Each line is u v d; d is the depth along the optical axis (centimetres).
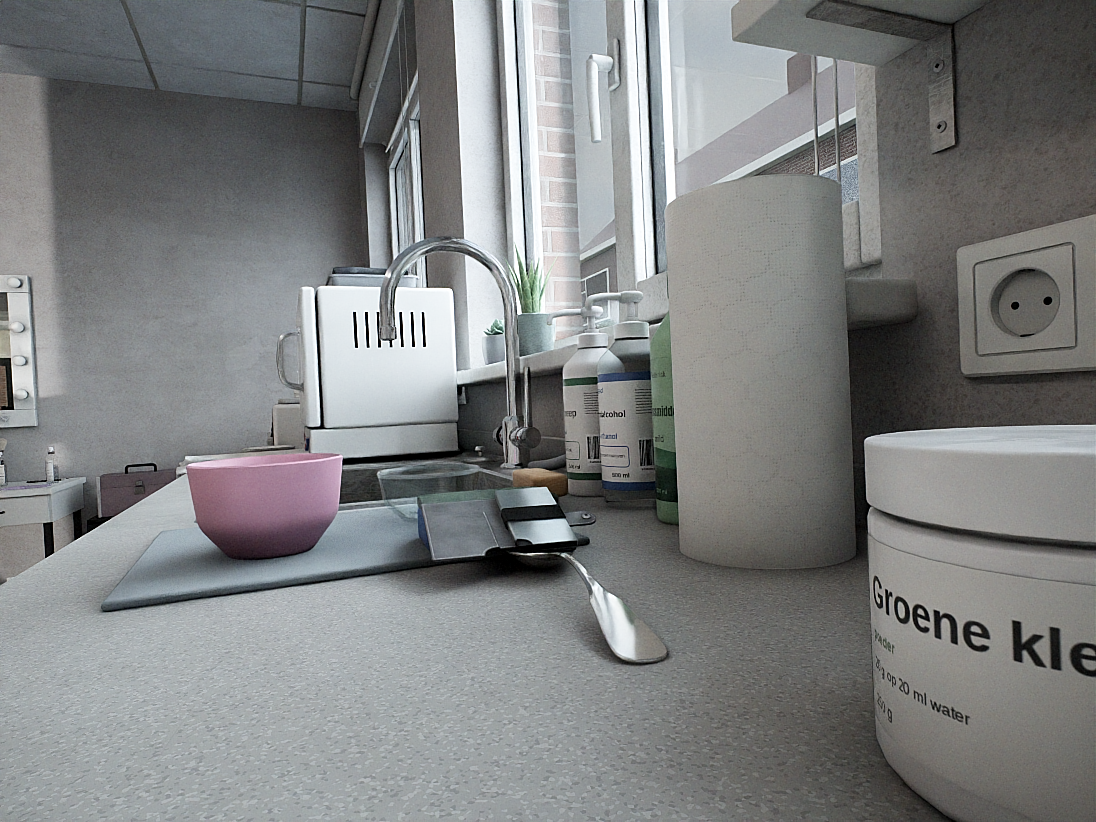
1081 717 13.7
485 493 50.7
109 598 37.9
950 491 15.5
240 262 331.8
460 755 20.3
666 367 54.2
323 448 129.1
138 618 35.8
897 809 16.8
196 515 46.0
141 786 19.4
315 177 344.4
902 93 48.3
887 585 17.7
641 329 64.3
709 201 40.7
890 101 49.2
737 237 39.8
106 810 18.3
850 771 18.5
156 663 29.1
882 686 18.3
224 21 266.4
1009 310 41.8
